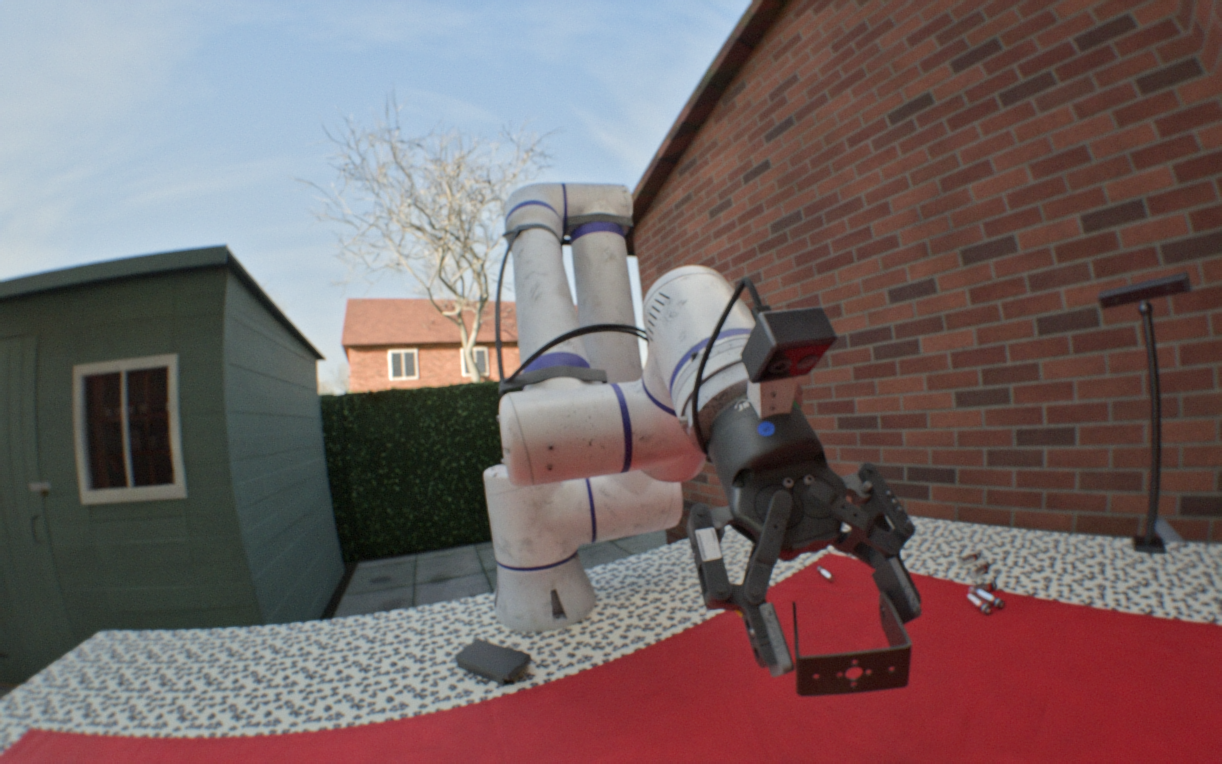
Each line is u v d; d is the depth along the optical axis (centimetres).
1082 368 71.5
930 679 30.4
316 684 39.1
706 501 255.8
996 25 66.7
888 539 18.8
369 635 54.8
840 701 32.3
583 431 36.3
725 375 25.5
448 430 368.4
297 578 182.4
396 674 44.6
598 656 50.3
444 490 360.3
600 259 71.7
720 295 31.6
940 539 63.8
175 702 26.1
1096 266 63.6
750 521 21.1
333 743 28.9
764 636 16.6
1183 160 31.8
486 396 393.4
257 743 25.3
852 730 27.7
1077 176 62.4
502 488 61.5
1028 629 30.0
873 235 136.5
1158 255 45.5
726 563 78.1
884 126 119.9
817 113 146.7
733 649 47.5
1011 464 94.2
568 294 52.4
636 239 308.5
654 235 284.7
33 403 73.2
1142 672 14.1
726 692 38.8
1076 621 26.3
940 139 101.1
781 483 22.6
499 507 61.9
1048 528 80.5
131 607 92.1
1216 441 33.5
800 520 20.6
